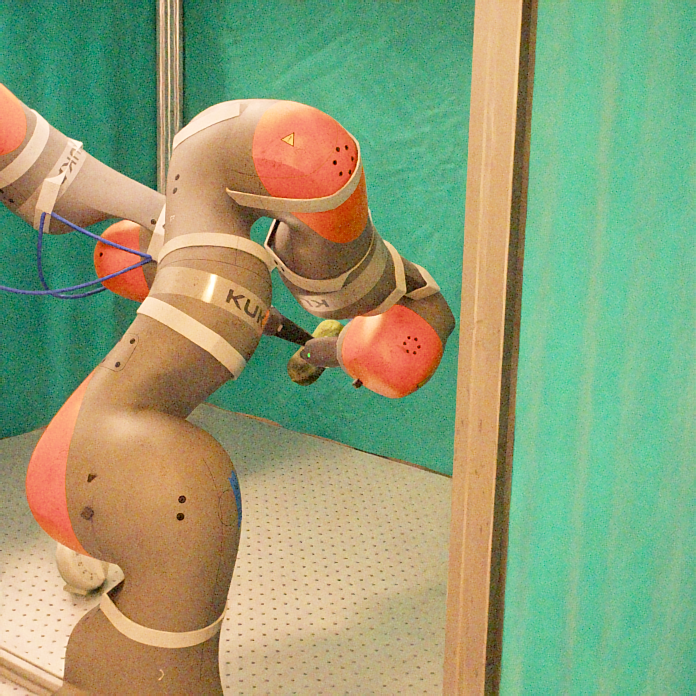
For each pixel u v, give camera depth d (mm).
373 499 2725
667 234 1236
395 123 2800
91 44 2995
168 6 3066
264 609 2253
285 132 1668
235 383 3205
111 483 1530
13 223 2922
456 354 2803
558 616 1203
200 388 1658
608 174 1153
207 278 1624
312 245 1766
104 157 3068
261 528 2571
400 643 2154
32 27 2879
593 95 1099
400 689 2019
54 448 1586
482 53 1064
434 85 2728
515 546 1134
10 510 2620
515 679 1177
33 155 2091
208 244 1647
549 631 1202
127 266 2181
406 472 2874
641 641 1333
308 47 2907
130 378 1603
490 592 1151
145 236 2180
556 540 1183
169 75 3102
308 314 3030
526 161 1085
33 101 2913
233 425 3129
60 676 1965
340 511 2661
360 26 2804
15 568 2375
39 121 2110
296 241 1781
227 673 2049
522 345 1090
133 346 1616
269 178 1677
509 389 1118
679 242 1248
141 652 1570
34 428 3062
